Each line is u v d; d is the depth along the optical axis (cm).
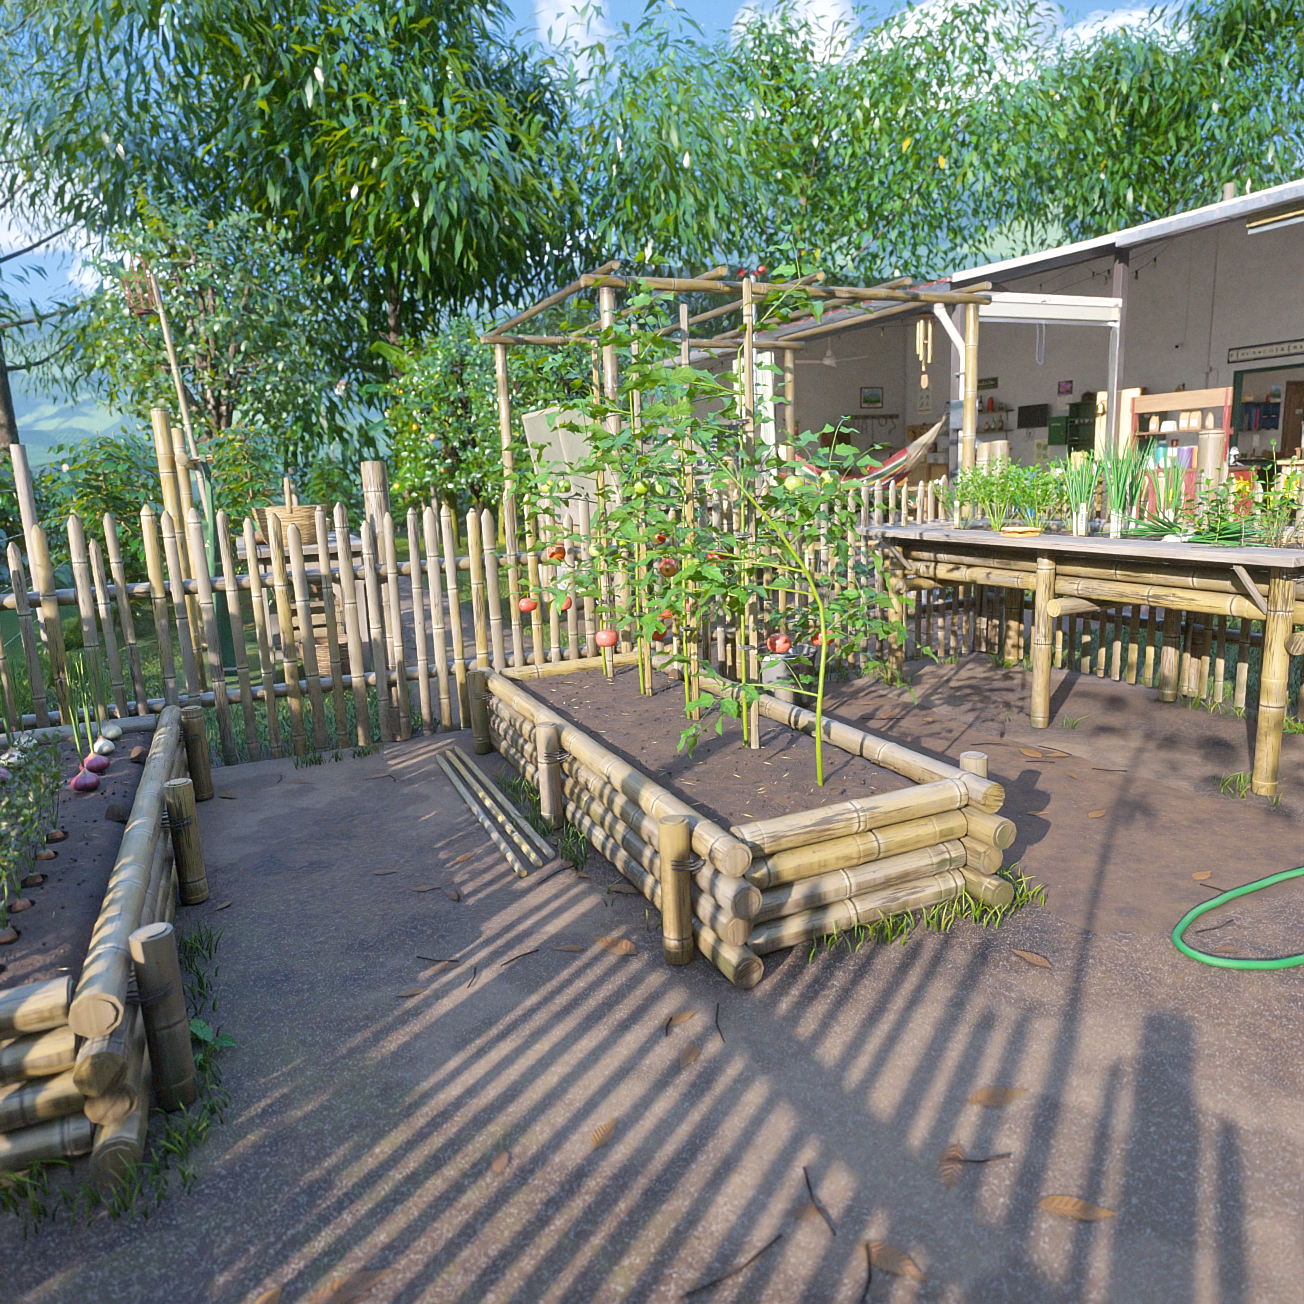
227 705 354.3
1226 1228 131.0
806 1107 159.2
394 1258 131.9
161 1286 129.0
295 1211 141.3
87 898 190.0
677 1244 132.2
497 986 201.2
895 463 953.8
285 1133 158.4
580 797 275.9
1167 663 400.7
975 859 225.7
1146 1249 128.2
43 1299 127.9
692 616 294.6
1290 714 358.9
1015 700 417.8
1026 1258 127.5
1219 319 1261.1
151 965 159.4
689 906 205.2
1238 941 206.6
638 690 345.0
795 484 255.3
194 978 210.1
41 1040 148.7
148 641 680.5
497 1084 168.8
